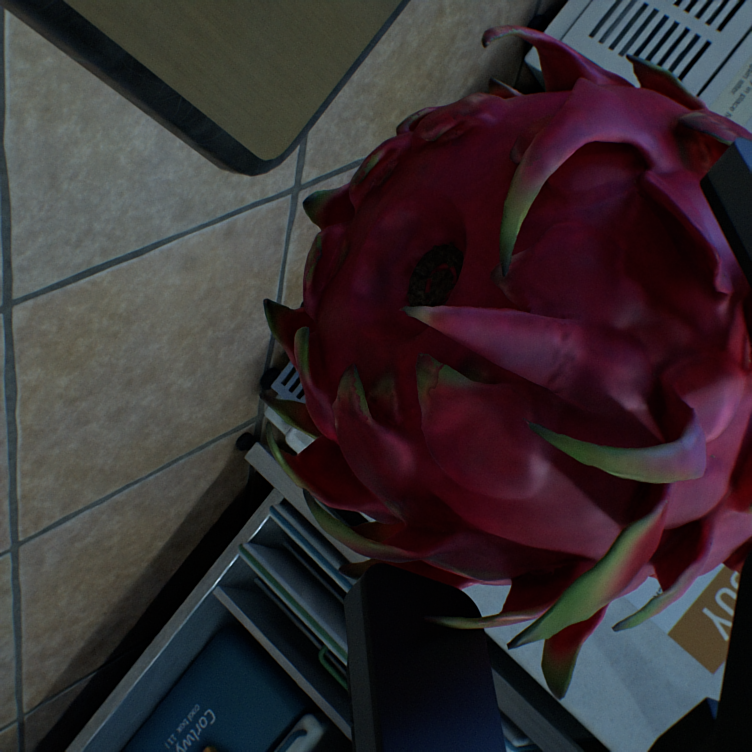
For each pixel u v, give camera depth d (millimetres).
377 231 214
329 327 217
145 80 397
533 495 194
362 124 1770
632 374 183
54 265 1507
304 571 2079
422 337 197
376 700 181
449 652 196
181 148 1539
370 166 218
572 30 1833
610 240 187
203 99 420
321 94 462
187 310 1748
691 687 1568
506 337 175
